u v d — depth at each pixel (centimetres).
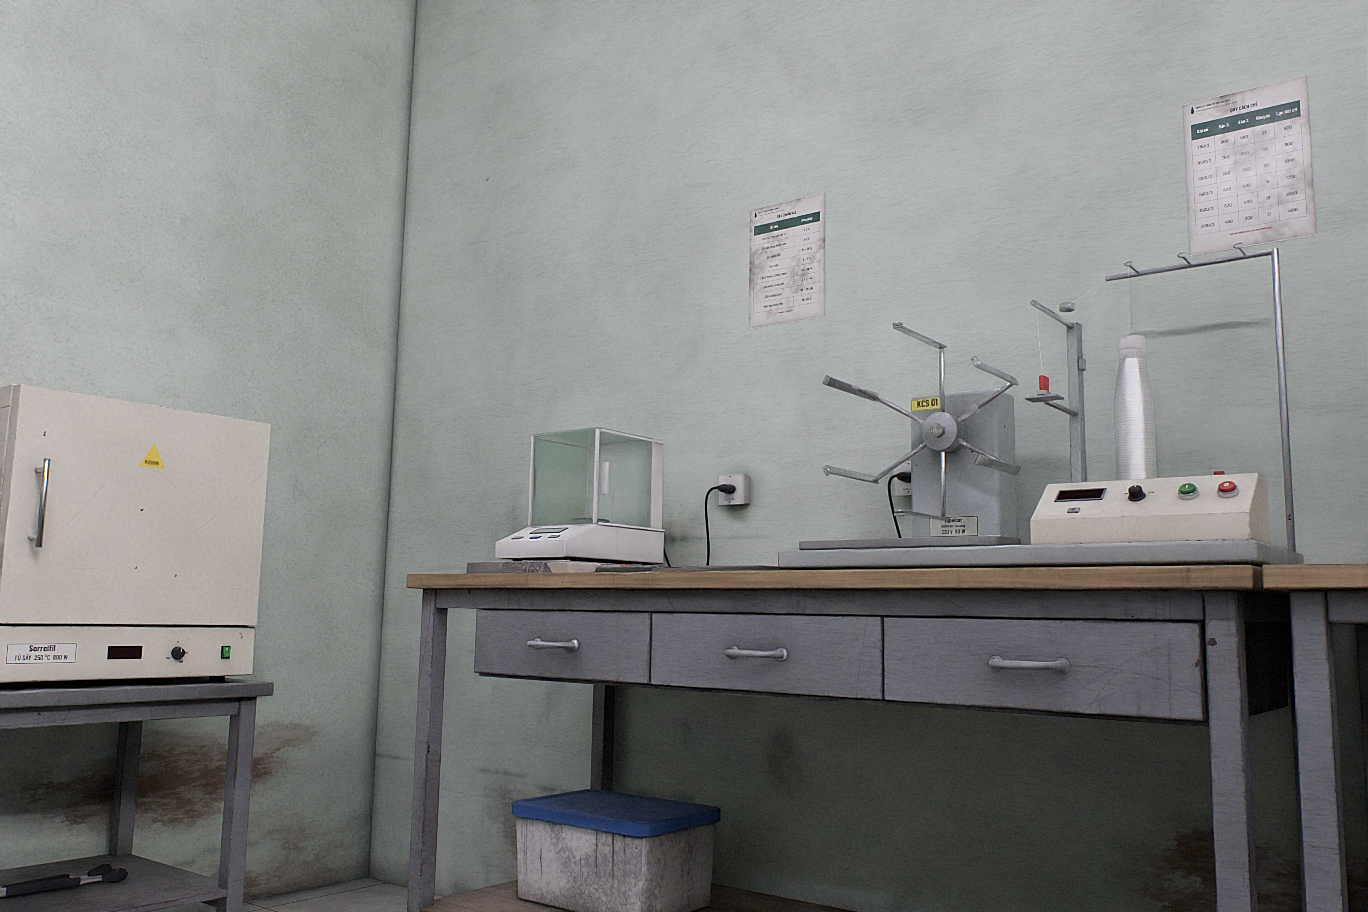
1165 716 148.1
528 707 303.5
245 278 317.9
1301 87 204.3
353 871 331.8
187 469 240.9
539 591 220.9
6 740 260.9
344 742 332.6
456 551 328.7
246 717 248.2
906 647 171.8
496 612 227.2
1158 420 212.8
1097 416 219.9
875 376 251.0
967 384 237.4
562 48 327.3
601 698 279.2
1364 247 195.1
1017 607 162.2
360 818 335.0
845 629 178.6
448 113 356.2
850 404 254.1
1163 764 204.8
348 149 348.8
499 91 342.2
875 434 249.3
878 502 246.8
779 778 253.5
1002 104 240.3
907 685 171.0
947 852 227.6
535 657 219.1
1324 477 194.6
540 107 330.0
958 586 165.1
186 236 304.8
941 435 211.6
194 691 236.7
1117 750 210.0
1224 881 141.3
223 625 248.6
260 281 321.5
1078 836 212.4
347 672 335.1
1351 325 194.9
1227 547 161.4
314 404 332.8
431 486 339.1
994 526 209.6
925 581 168.3
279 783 315.0
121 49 294.1
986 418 213.2
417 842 232.9
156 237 298.1
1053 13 235.7
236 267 315.9
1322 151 201.1
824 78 269.4
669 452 284.4
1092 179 226.2
